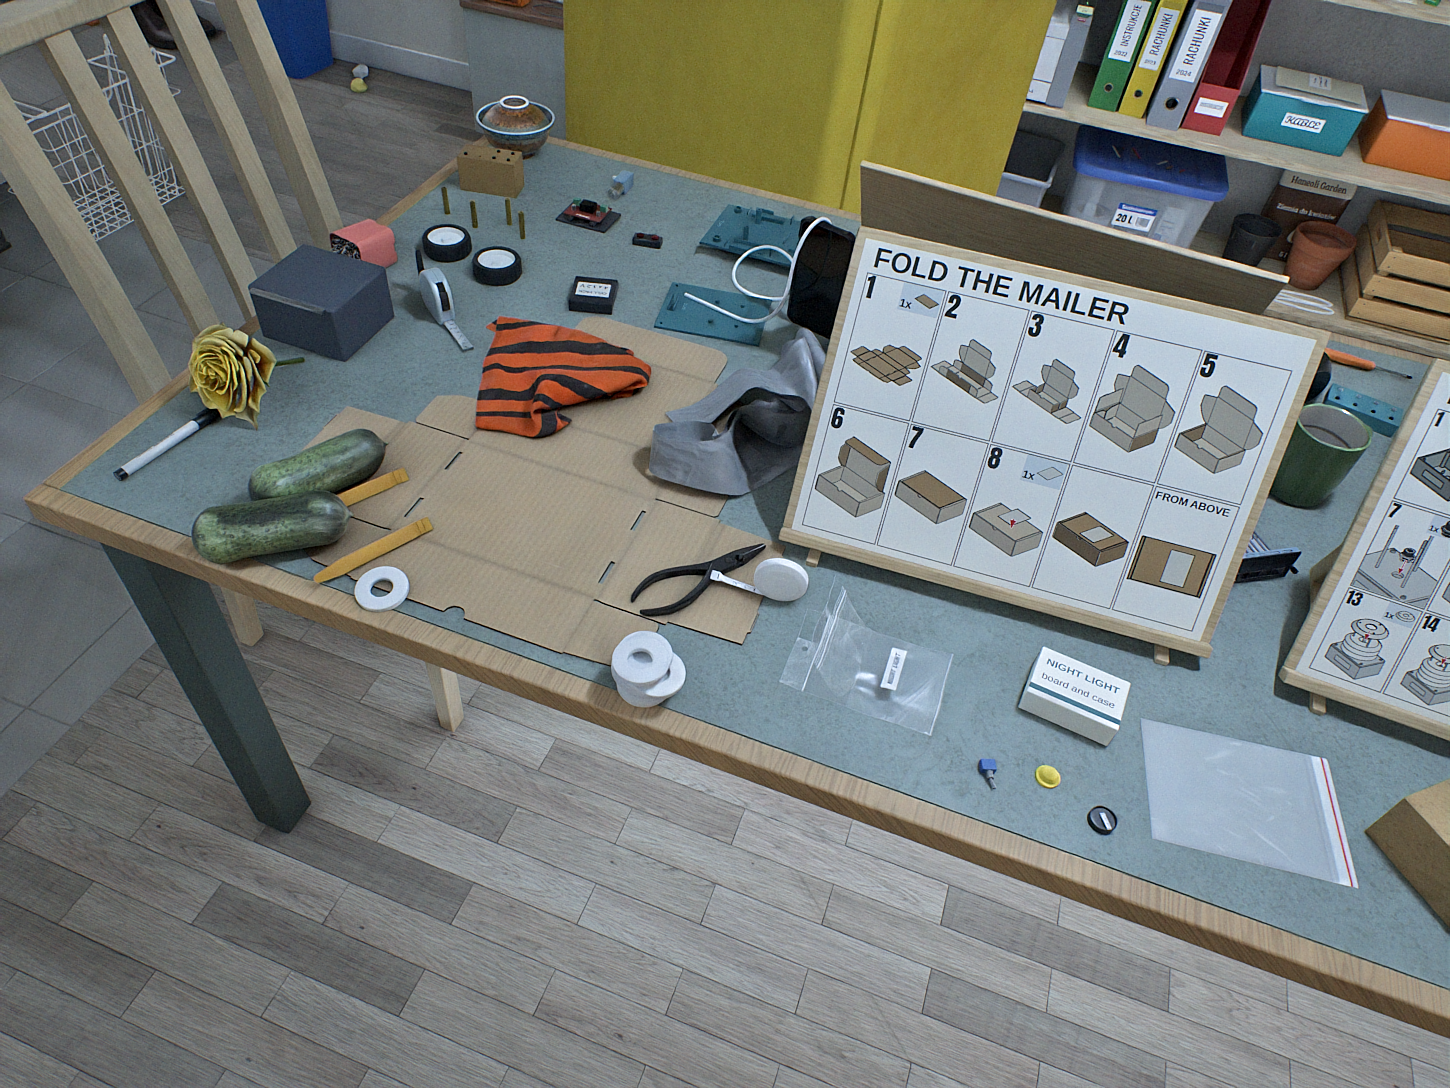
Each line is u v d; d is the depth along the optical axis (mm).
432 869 1532
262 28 1389
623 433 1142
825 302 1274
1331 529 1128
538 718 1732
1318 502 1142
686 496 1079
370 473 1046
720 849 1591
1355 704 929
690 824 1617
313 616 960
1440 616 906
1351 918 806
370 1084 1323
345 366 1191
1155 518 951
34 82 3232
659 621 958
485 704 1743
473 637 931
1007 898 1572
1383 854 848
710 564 1001
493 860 1549
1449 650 909
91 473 1038
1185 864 828
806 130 1610
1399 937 798
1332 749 919
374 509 1030
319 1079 1323
